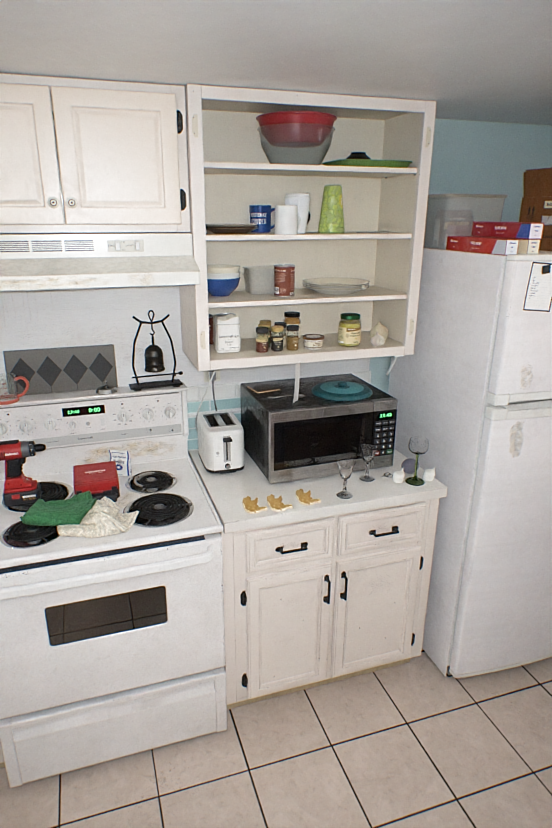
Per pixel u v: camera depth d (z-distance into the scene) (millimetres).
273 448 2038
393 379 2538
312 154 2175
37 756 1893
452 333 2096
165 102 1686
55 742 1897
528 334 1855
